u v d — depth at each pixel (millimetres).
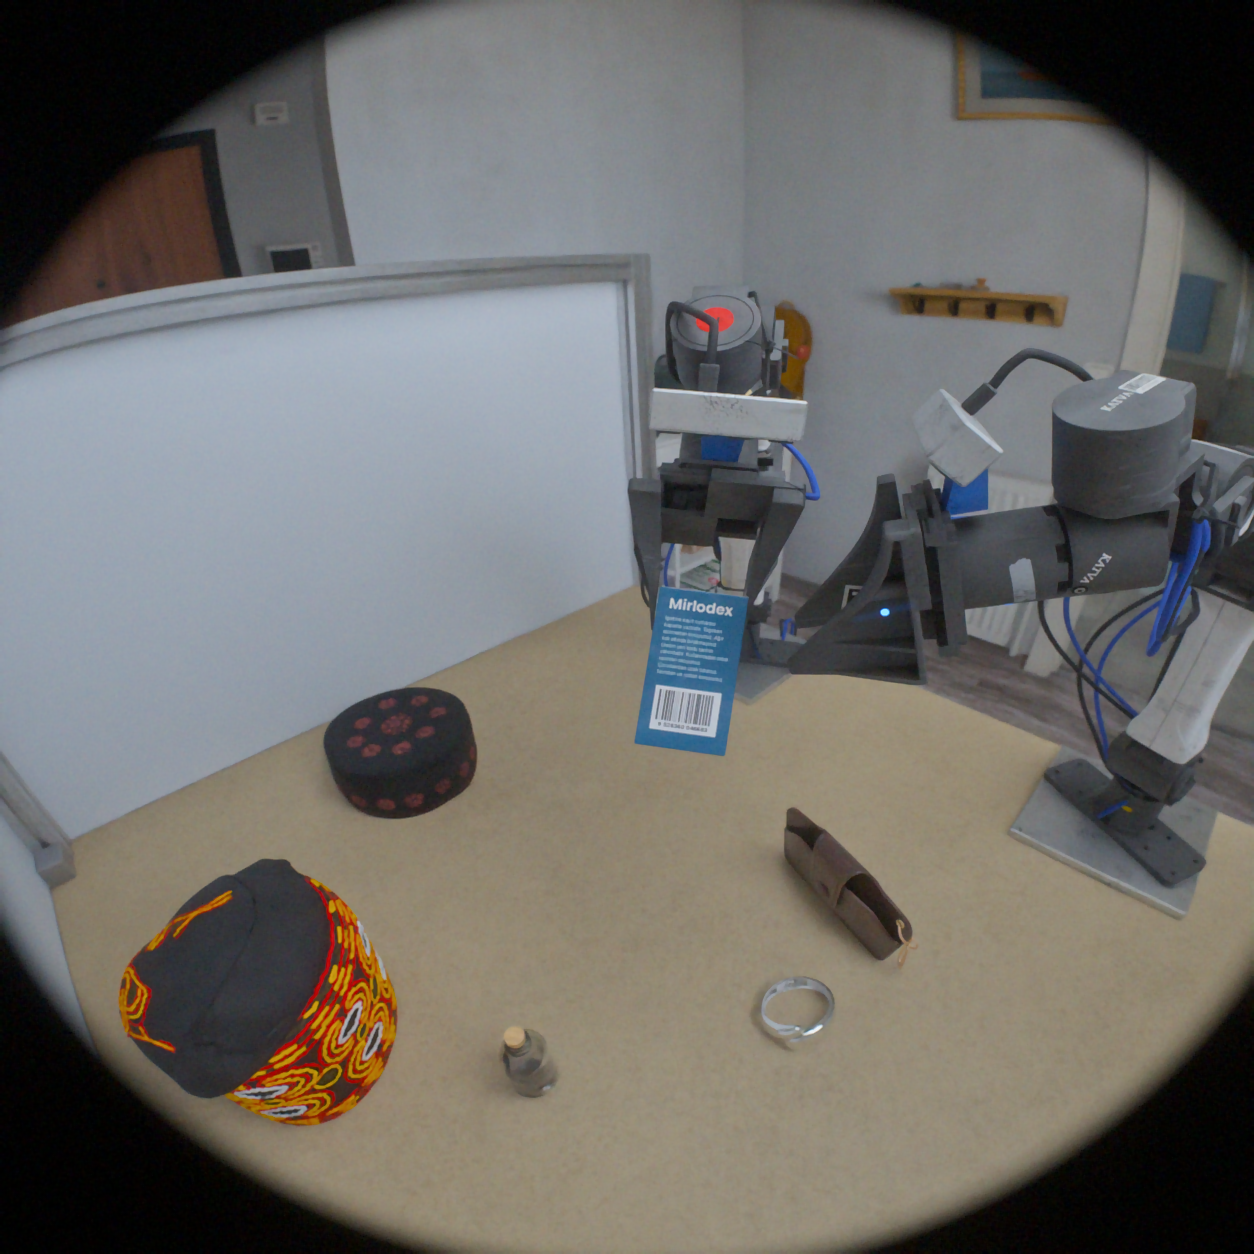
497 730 890
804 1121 443
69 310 496
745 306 383
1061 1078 445
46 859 633
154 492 651
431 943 598
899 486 2155
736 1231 371
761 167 1966
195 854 695
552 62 1427
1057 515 319
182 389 631
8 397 510
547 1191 402
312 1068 402
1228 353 3078
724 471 393
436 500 906
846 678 969
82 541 615
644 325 997
